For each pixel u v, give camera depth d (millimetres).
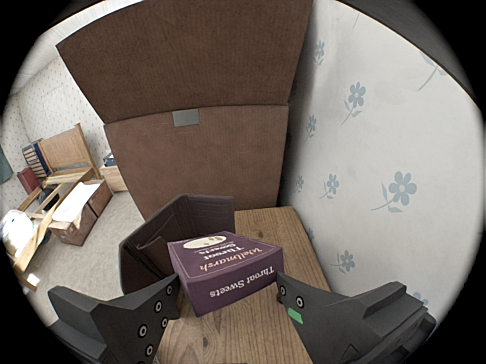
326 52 235
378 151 172
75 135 1570
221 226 266
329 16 182
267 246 116
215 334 191
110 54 167
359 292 187
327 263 304
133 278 137
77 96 1498
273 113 345
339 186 273
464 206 52
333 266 279
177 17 151
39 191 1410
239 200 486
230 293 82
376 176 180
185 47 200
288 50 220
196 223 269
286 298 82
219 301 77
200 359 149
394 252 137
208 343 176
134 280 137
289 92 305
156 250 189
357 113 202
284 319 213
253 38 199
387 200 160
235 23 174
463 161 54
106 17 108
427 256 87
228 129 357
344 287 230
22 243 562
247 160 409
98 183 1617
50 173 1841
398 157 139
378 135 168
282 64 246
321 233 339
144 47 180
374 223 182
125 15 120
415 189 115
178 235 243
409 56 84
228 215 247
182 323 203
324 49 238
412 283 96
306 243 355
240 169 422
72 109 1580
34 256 752
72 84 1361
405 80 103
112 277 938
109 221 1469
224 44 206
